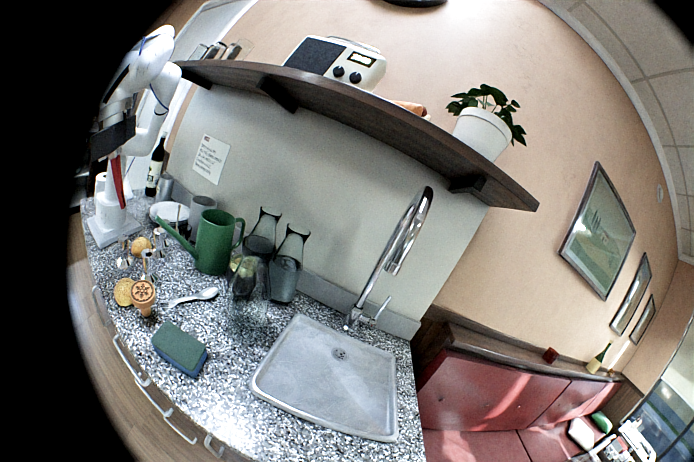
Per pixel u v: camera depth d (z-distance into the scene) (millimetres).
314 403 280
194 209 354
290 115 439
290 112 426
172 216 341
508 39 429
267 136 445
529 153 569
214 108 363
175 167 383
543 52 443
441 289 665
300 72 241
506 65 469
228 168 448
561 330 808
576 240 659
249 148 445
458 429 708
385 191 535
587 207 627
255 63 209
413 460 250
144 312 119
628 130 553
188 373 140
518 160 573
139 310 114
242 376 231
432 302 675
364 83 338
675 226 821
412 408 388
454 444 677
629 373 1175
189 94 308
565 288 735
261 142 447
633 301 875
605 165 601
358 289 602
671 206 749
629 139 569
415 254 590
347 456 210
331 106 354
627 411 881
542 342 809
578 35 379
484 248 642
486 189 429
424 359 662
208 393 151
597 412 1145
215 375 188
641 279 831
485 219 616
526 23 390
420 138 340
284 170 484
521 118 533
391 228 564
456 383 617
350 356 454
